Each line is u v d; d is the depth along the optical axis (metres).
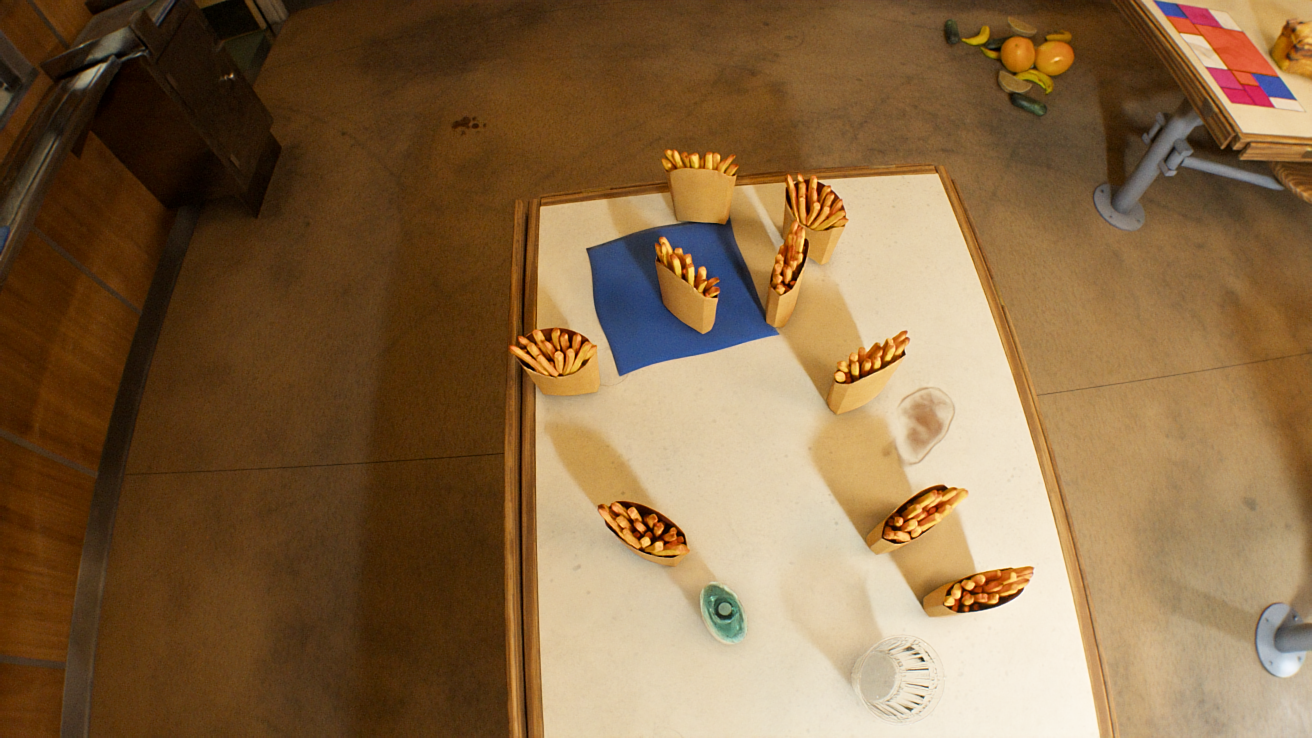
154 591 1.499
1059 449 1.565
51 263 1.444
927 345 0.907
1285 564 1.341
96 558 1.505
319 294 1.935
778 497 0.820
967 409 0.858
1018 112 2.151
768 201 1.043
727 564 0.784
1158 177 1.990
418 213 2.060
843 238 1.002
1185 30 1.273
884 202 1.032
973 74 2.254
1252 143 1.094
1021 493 0.797
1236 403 1.575
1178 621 1.321
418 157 2.187
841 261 0.982
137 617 1.462
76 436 1.503
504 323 1.840
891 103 2.183
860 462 0.834
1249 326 1.690
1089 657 0.688
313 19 2.742
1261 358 1.635
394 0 2.734
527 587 0.783
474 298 1.886
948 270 0.965
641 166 2.088
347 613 1.473
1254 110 1.136
